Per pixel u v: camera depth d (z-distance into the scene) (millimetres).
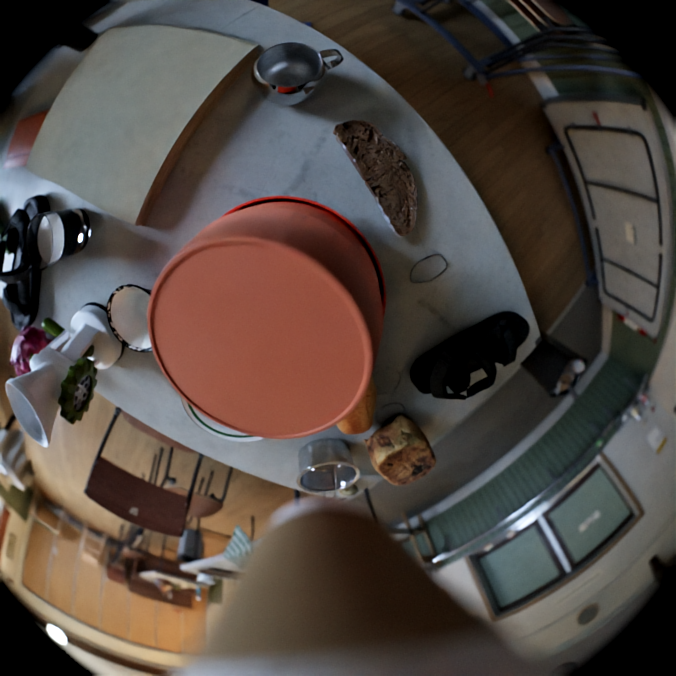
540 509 1798
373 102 232
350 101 229
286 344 186
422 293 391
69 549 1695
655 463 782
